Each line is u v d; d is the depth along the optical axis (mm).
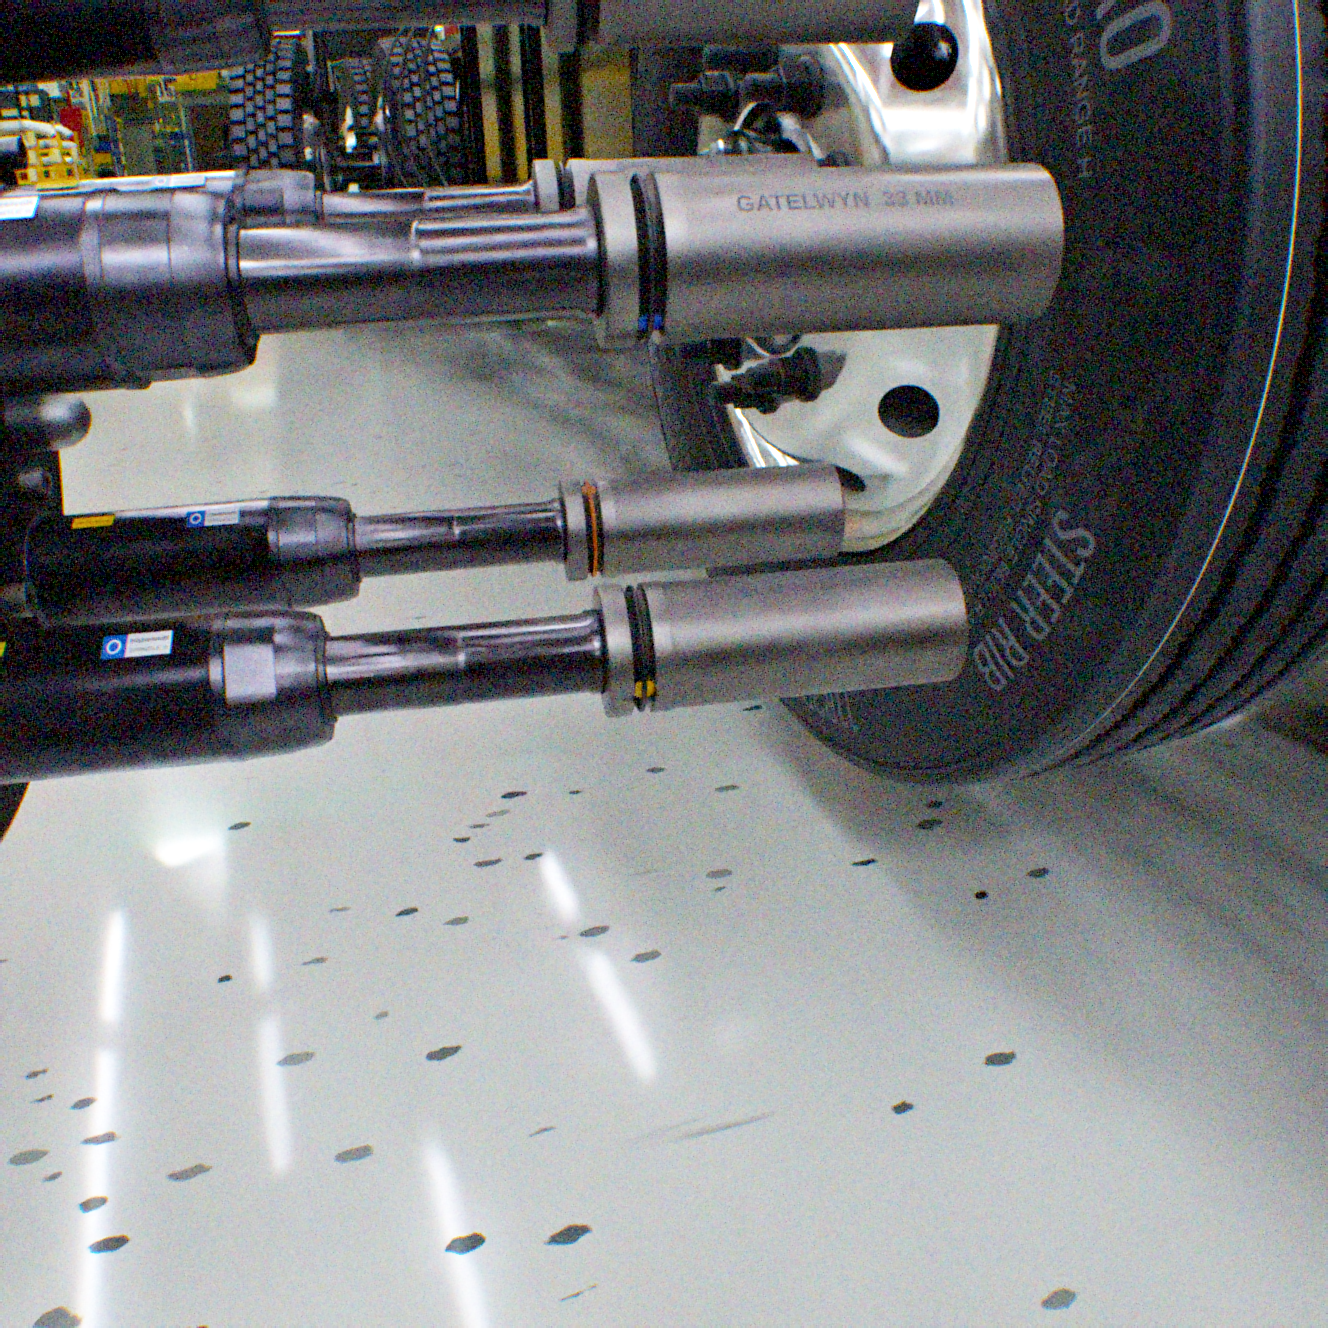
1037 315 401
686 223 361
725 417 1352
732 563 655
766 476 645
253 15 436
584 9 457
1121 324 703
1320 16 601
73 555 586
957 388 939
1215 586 750
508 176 2380
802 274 372
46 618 595
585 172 610
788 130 1004
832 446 1049
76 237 335
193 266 341
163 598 598
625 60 1644
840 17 473
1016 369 816
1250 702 937
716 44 484
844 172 378
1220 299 647
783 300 376
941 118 860
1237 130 615
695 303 372
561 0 449
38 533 589
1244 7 597
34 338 340
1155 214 664
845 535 1143
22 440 626
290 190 587
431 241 362
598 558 635
